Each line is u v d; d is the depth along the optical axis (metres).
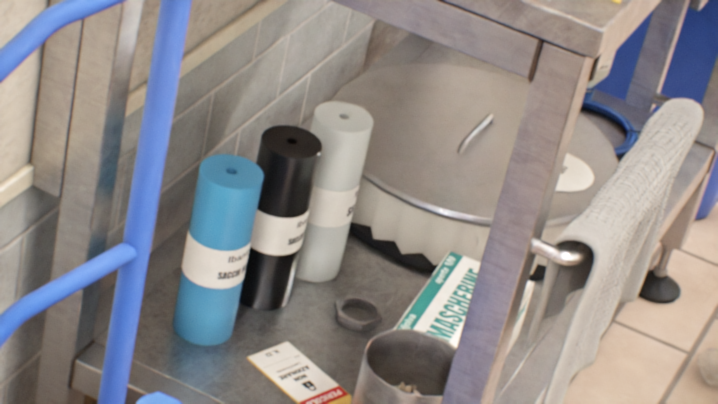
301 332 2.119
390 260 2.274
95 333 2.045
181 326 2.061
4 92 1.802
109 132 1.856
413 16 1.638
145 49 2.058
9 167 1.874
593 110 2.694
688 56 2.874
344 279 2.222
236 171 1.983
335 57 2.635
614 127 2.663
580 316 1.761
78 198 1.899
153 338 2.057
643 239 1.905
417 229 2.258
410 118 2.386
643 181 1.816
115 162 1.899
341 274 2.229
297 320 2.136
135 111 2.085
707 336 2.752
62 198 1.908
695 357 2.702
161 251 2.197
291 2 2.391
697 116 1.955
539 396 2.105
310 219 2.160
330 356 2.092
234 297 2.044
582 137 2.432
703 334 2.755
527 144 1.644
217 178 1.962
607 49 1.657
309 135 2.071
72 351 1.997
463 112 2.425
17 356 2.057
